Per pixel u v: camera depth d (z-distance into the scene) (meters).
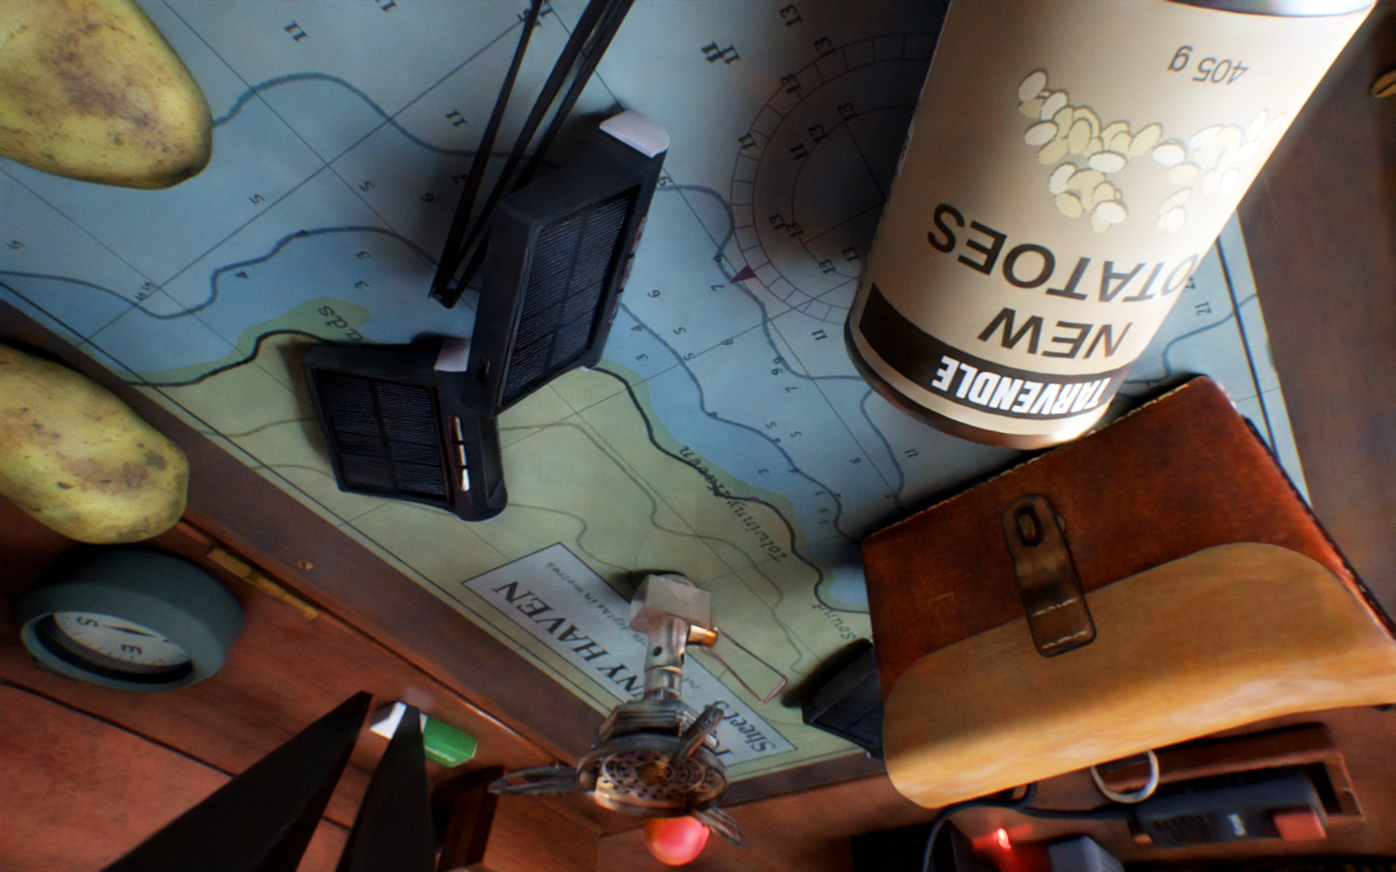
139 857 0.064
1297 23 0.147
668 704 0.329
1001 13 0.164
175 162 0.223
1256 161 0.171
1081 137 0.163
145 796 0.451
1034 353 0.195
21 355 0.292
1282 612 0.227
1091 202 0.169
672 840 0.514
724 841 0.613
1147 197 0.167
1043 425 0.211
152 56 0.215
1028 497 0.307
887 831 0.582
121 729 0.453
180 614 0.383
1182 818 0.480
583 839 0.581
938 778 0.280
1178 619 0.245
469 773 0.554
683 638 0.372
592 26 0.204
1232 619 0.235
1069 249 0.176
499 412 0.239
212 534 0.391
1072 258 0.178
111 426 0.302
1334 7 0.147
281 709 0.504
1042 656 0.267
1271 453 0.289
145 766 0.456
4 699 0.419
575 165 0.219
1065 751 0.259
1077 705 0.251
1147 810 0.483
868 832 0.589
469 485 0.326
